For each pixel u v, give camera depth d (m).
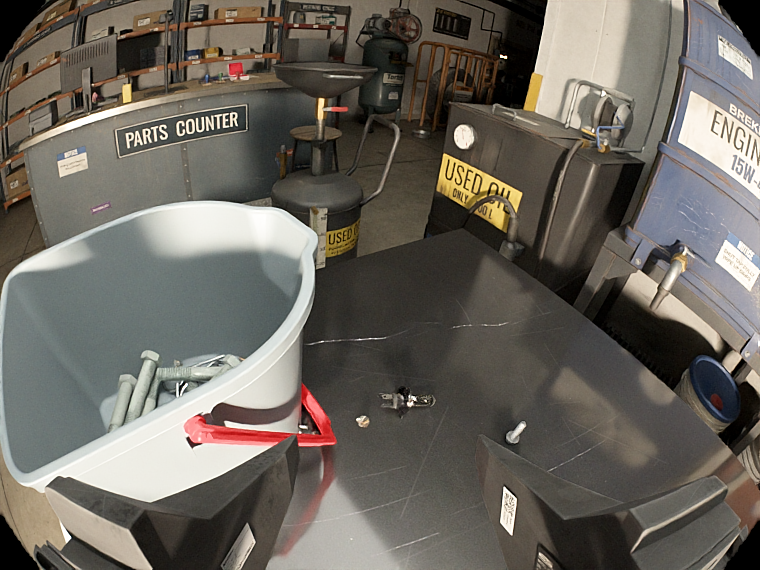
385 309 0.681
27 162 1.212
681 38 0.826
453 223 1.483
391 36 3.922
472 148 1.272
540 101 1.607
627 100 1.066
